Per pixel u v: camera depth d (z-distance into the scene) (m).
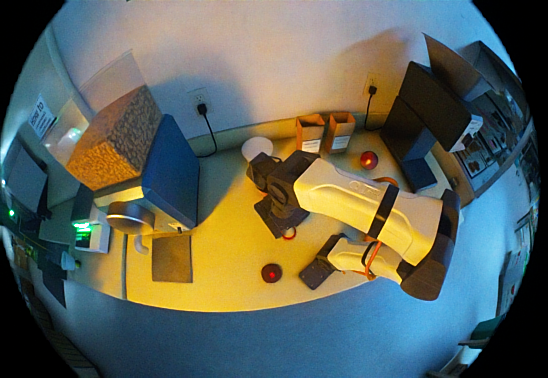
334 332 0.927
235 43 0.390
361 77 0.529
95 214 0.481
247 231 0.549
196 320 1.045
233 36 0.369
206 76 0.466
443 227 0.118
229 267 0.490
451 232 0.109
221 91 0.528
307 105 0.637
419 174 0.562
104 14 0.125
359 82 0.550
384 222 0.140
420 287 0.114
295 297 0.428
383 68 0.483
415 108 0.436
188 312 1.081
